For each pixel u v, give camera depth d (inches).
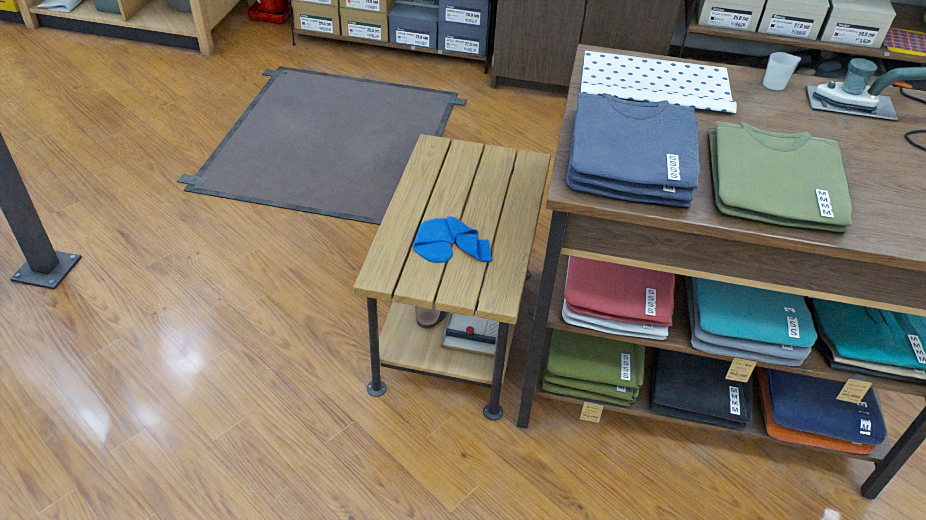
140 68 128.51
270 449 76.53
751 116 67.31
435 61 134.63
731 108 66.90
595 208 57.22
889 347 66.21
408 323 83.60
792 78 72.53
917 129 66.92
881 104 69.22
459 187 80.31
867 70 66.04
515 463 76.59
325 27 133.43
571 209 57.76
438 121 120.55
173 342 85.96
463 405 81.43
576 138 59.47
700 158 62.31
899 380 66.44
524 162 84.06
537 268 97.33
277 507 72.04
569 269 70.27
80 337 85.91
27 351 84.15
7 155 82.00
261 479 74.08
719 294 68.06
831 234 56.00
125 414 78.79
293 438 77.57
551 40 119.95
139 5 134.96
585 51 74.59
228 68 129.78
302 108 121.54
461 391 82.76
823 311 69.52
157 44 134.63
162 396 80.60
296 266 95.68
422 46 132.03
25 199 85.90
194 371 83.15
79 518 70.42
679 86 70.41
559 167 60.56
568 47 120.16
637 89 68.24
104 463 74.61
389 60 134.18
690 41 136.17
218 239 98.66
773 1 110.18
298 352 85.69
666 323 67.07
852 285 58.61
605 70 71.98
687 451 78.50
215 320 88.60
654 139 60.33
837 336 66.98
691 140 60.16
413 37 131.19
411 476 75.02
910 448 69.07
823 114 68.07
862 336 67.13
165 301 90.42
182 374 82.79
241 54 133.41
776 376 74.98
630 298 68.13
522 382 84.01
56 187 104.84
